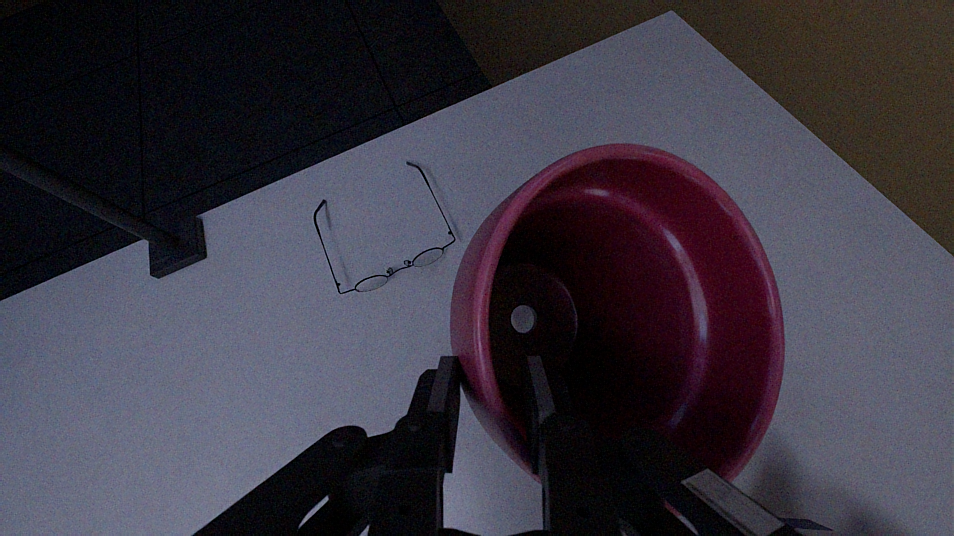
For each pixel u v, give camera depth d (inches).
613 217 7.41
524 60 47.59
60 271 62.35
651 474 3.18
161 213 64.24
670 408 6.87
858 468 10.49
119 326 15.79
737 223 6.16
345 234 16.00
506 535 11.03
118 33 88.65
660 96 16.51
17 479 13.80
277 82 73.47
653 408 7.08
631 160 5.75
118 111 76.98
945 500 9.97
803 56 17.53
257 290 15.53
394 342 13.82
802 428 11.04
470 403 5.47
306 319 14.69
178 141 70.81
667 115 16.06
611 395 8.01
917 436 10.58
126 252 17.32
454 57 69.16
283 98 71.39
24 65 88.97
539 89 17.66
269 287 15.50
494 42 54.99
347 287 14.99
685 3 22.27
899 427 10.72
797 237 13.24
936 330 11.53
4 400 15.18
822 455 10.72
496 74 60.14
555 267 9.77
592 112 16.69
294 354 14.19
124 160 70.86
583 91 17.24
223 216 17.35
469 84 65.92
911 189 15.79
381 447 3.82
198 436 13.48
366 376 13.47
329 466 3.33
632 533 3.50
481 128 17.23
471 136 17.13
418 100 66.15
